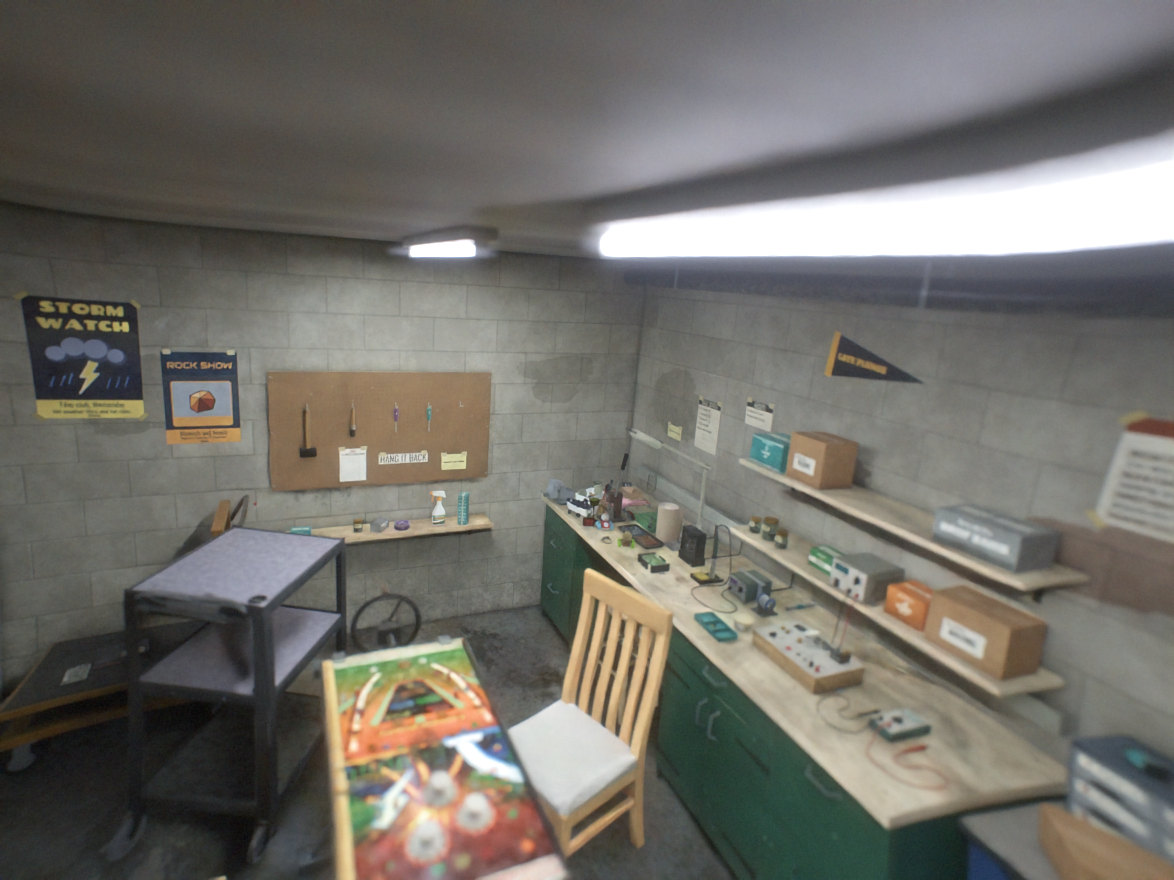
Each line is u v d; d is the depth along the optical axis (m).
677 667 2.854
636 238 1.101
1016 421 2.162
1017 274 2.152
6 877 2.648
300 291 3.540
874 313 2.662
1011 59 0.388
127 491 3.444
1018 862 1.832
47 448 3.273
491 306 3.970
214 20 0.393
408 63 0.436
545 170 0.840
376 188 1.167
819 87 0.431
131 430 3.385
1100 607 2.003
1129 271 1.924
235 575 2.597
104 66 0.532
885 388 2.624
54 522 3.359
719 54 0.381
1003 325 2.192
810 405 3.003
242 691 2.491
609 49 0.384
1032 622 2.043
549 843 1.578
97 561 3.471
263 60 0.455
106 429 3.342
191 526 3.605
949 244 1.559
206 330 3.410
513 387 4.150
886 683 2.424
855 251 2.007
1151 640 1.933
